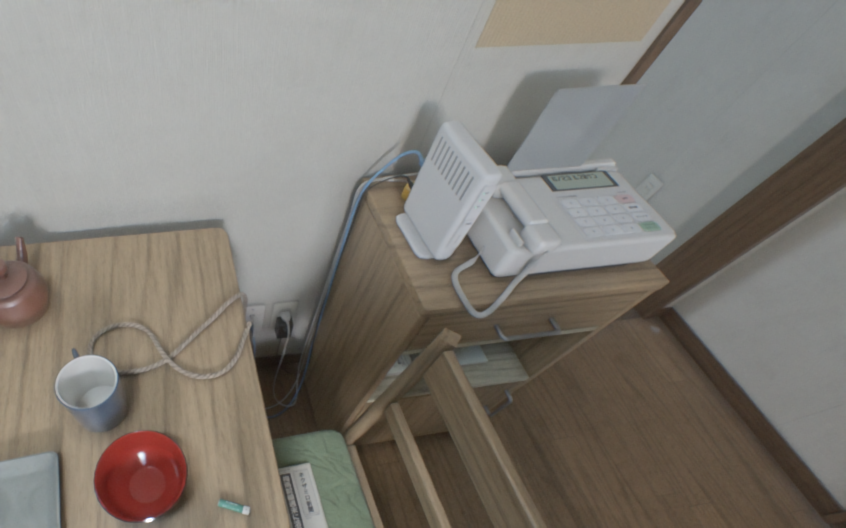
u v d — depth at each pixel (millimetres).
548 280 723
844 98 1159
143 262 786
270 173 815
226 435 622
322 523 808
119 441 546
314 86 687
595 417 1437
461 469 1326
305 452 886
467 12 631
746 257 1397
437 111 761
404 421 731
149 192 807
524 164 742
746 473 1358
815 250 1245
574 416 1436
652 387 1506
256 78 662
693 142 1499
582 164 770
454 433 603
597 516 1270
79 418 566
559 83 753
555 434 1399
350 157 814
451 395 596
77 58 599
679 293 1528
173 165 766
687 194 1535
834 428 1251
